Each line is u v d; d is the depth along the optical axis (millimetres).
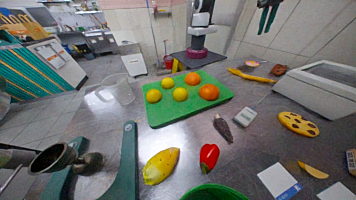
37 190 169
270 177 164
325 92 231
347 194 145
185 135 230
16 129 1211
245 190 155
